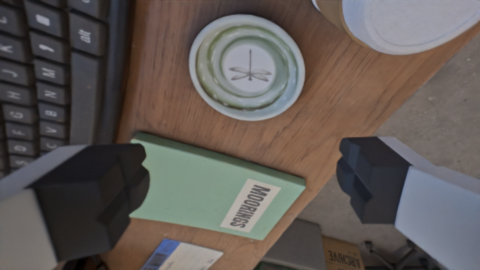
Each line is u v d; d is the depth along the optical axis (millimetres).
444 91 1064
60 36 171
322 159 274
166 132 249
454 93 1070
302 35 186
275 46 181
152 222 353
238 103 211
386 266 1916
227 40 178
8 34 173
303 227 1676
